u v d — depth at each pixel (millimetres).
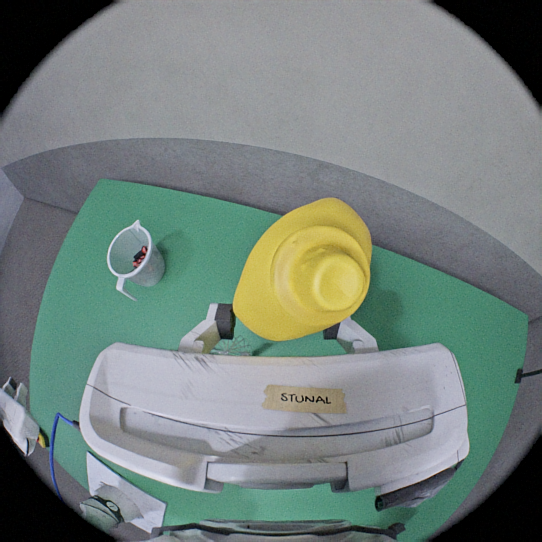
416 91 296
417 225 672
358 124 442
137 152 731
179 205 681
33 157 818
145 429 79
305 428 85
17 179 1273
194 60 357
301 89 402
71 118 528
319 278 77
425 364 102
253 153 637
